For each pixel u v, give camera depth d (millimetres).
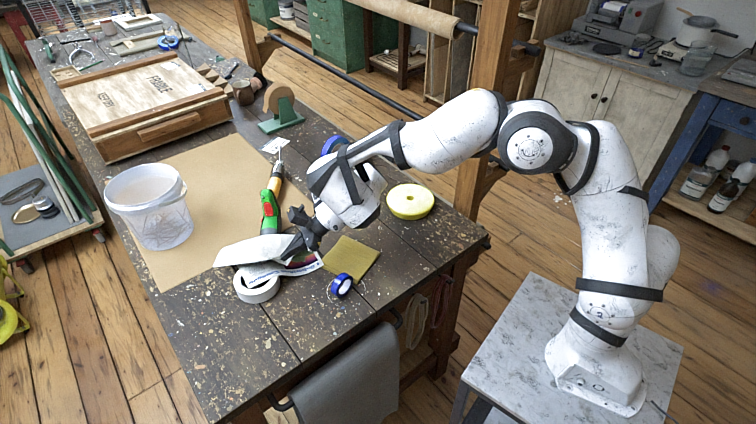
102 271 2275
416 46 4018
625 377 879
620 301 678
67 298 2145
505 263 2266
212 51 2499
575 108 2610
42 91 3948
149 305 2103
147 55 2471
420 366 1622
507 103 783
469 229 1221
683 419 1650
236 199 1341
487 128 713
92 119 1507
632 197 675
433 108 3563
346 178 841
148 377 1820
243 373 904
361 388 1080
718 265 2228
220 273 1114
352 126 3367
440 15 1203
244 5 1958
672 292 2103
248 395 868
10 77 1892
